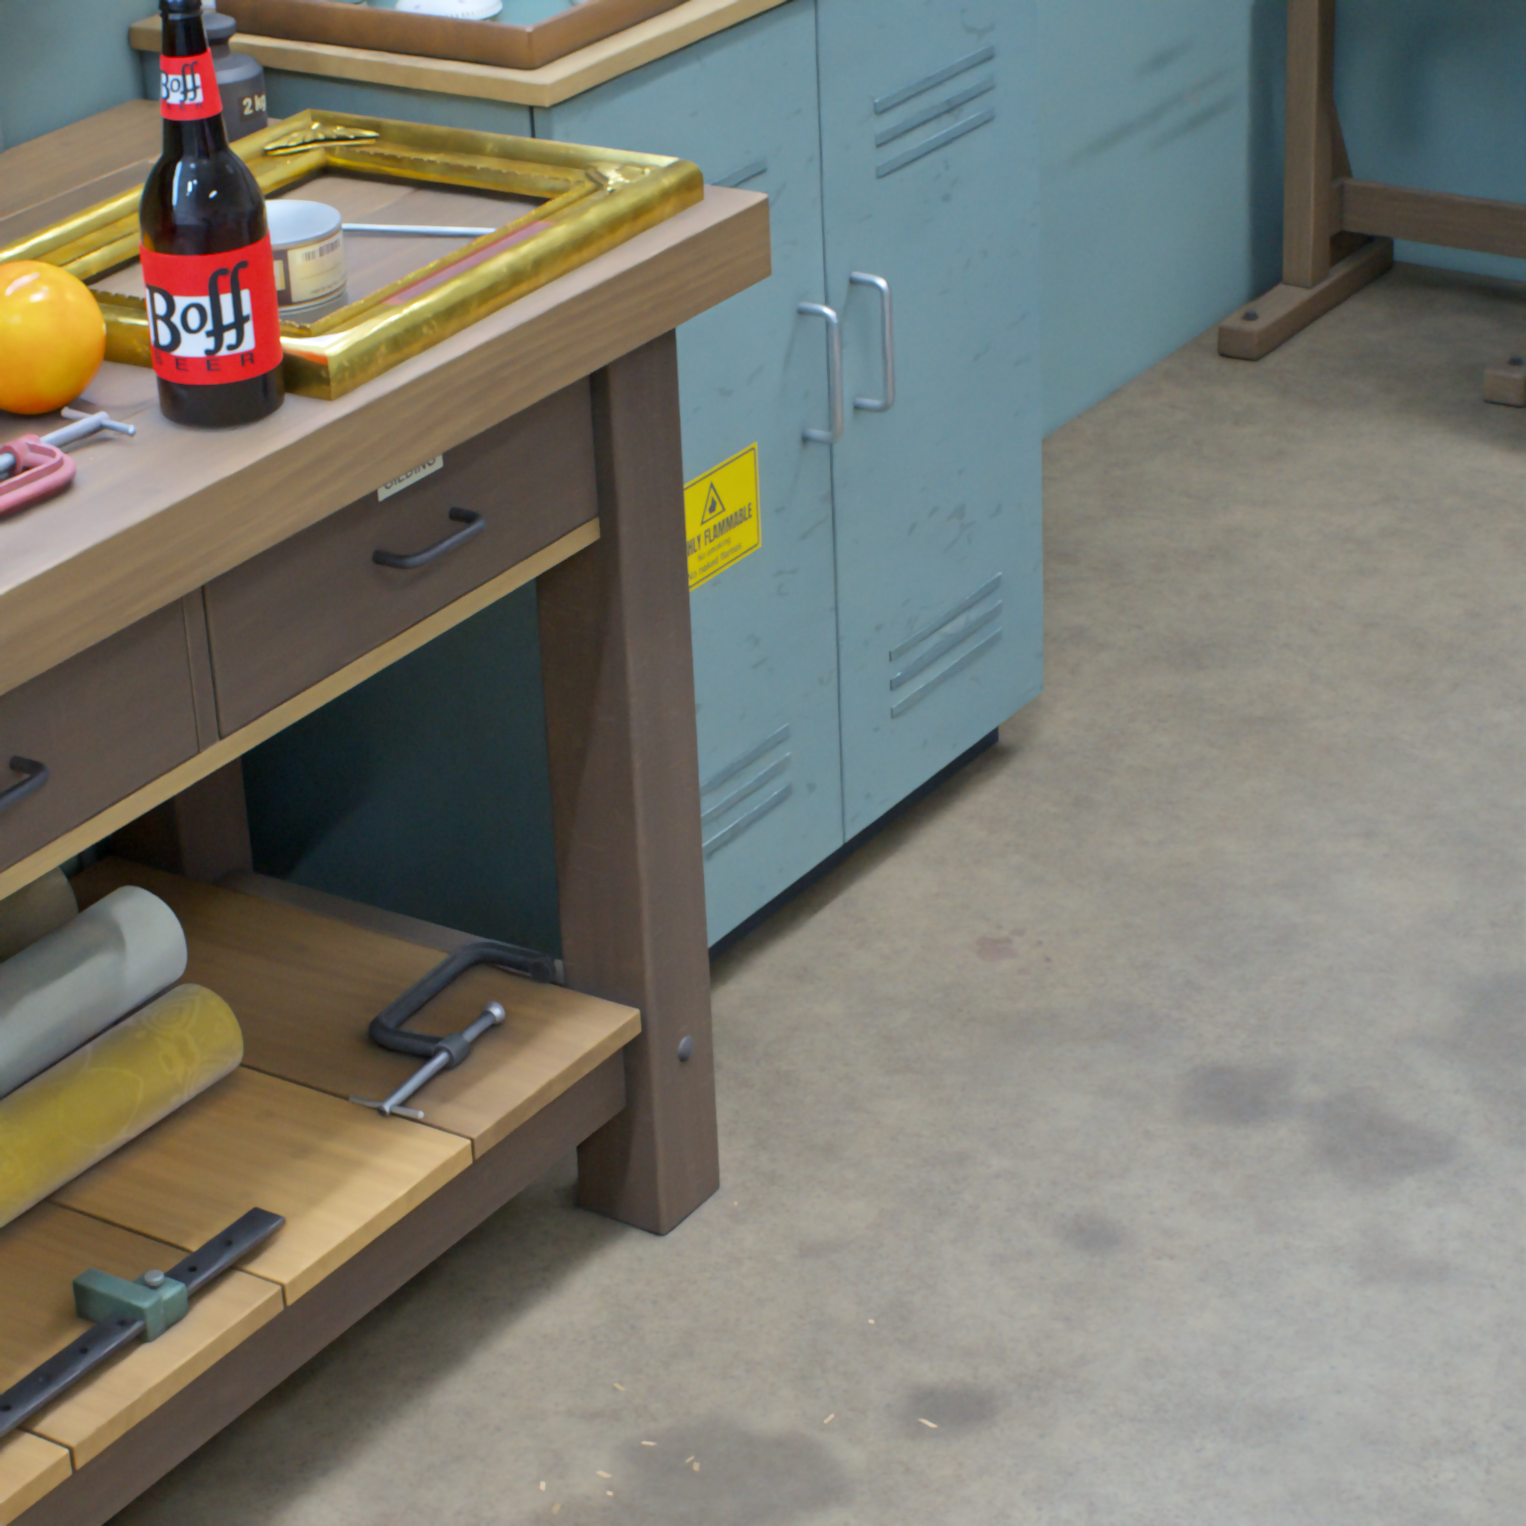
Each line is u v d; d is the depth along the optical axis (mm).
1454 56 5197
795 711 3569
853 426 3542
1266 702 4101
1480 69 5184
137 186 2900
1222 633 4266
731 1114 3394
